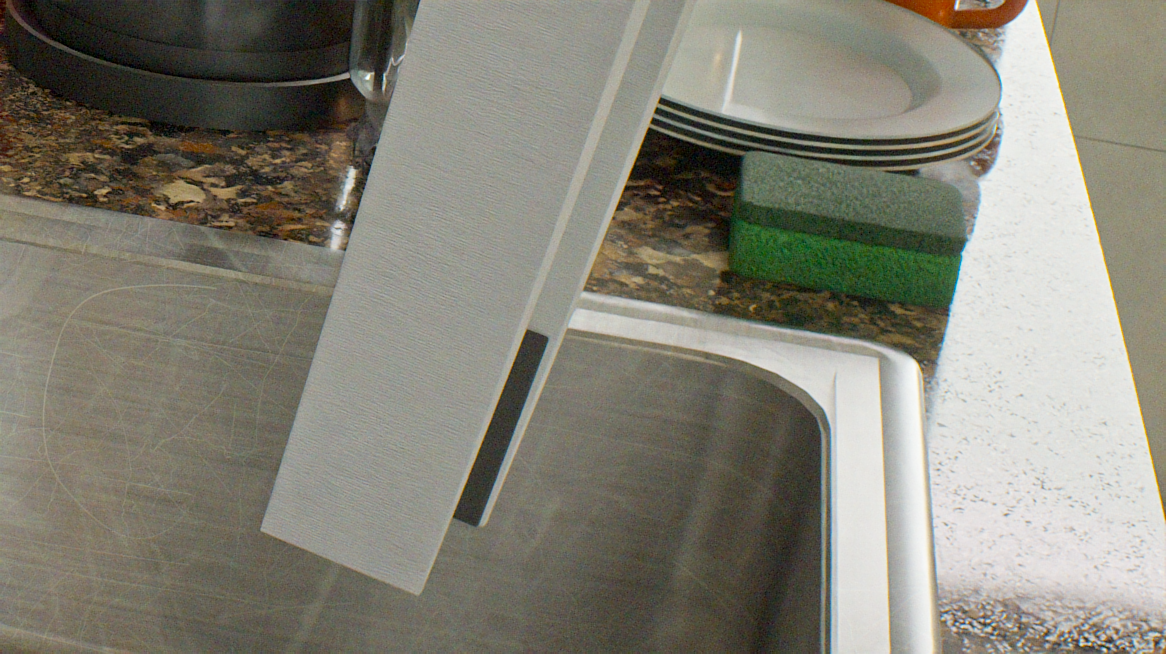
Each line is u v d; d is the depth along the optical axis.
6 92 1.255
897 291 1.114
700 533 1.067
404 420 0.393
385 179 0.388
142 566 1.127
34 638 1.145
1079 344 1.091
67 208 1.129
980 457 0.990
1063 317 1.115
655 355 1.058
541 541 1.086
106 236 1.111
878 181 1.154
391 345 0.392
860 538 0.922
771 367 1.046
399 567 0.398
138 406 1.111
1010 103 1.360
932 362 1.065
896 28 1.346
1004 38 1.458
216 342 1.097
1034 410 1.030
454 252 0.386
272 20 1.230
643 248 1.150
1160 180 2.839
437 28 0.381
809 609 0.909
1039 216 1.220
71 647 1.142
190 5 1.226
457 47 0.380
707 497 1.064
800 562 0.967
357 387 0.395
